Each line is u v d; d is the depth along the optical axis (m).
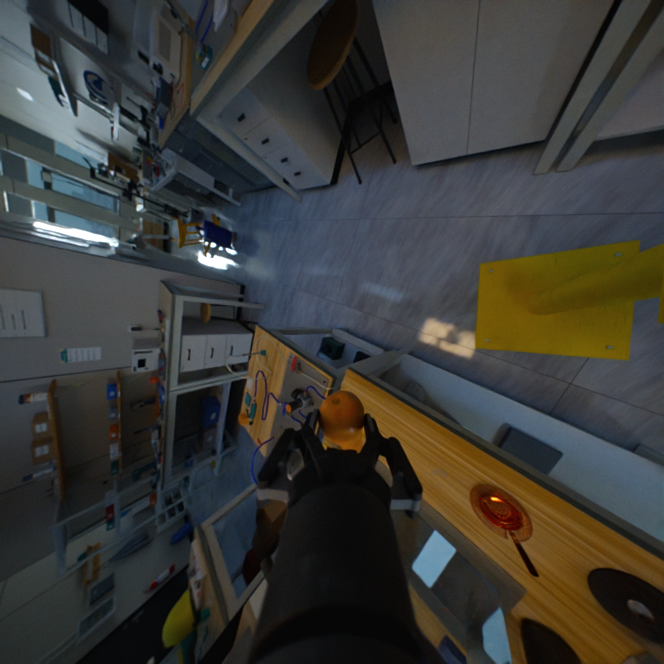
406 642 0.063
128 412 2.041
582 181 0.718
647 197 0.631
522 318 0.821
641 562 0.231
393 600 0.066
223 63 0.747
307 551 0.076
